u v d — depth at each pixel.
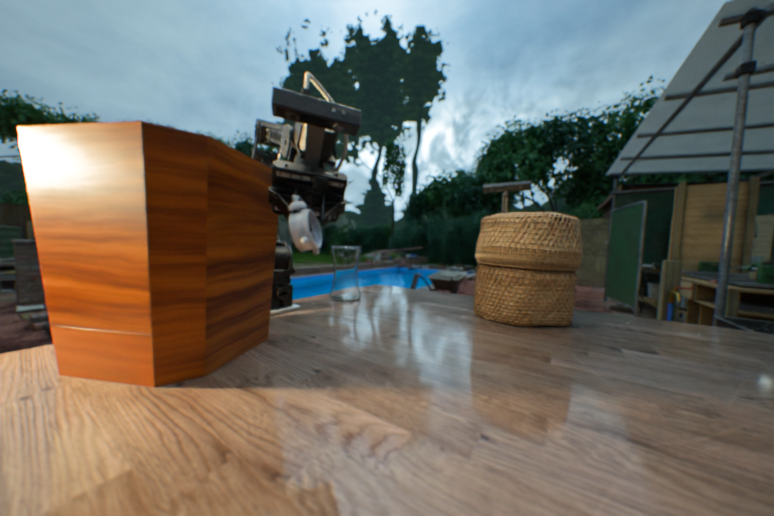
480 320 0.772
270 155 0.889
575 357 0.523
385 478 0.238
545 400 0.370
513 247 0.715
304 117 0.380
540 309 0.710
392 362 0.476
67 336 0.386
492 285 0.771
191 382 0.389
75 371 0.391
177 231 0.363
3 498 0.210
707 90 2.630
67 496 0.213
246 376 0.411
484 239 0.798
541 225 0.694
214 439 0.279
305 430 0.296
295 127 0.455
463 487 0.232
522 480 0.240
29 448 0.260
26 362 0.434
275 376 0.414
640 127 3.530
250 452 0.263
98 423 0.297
